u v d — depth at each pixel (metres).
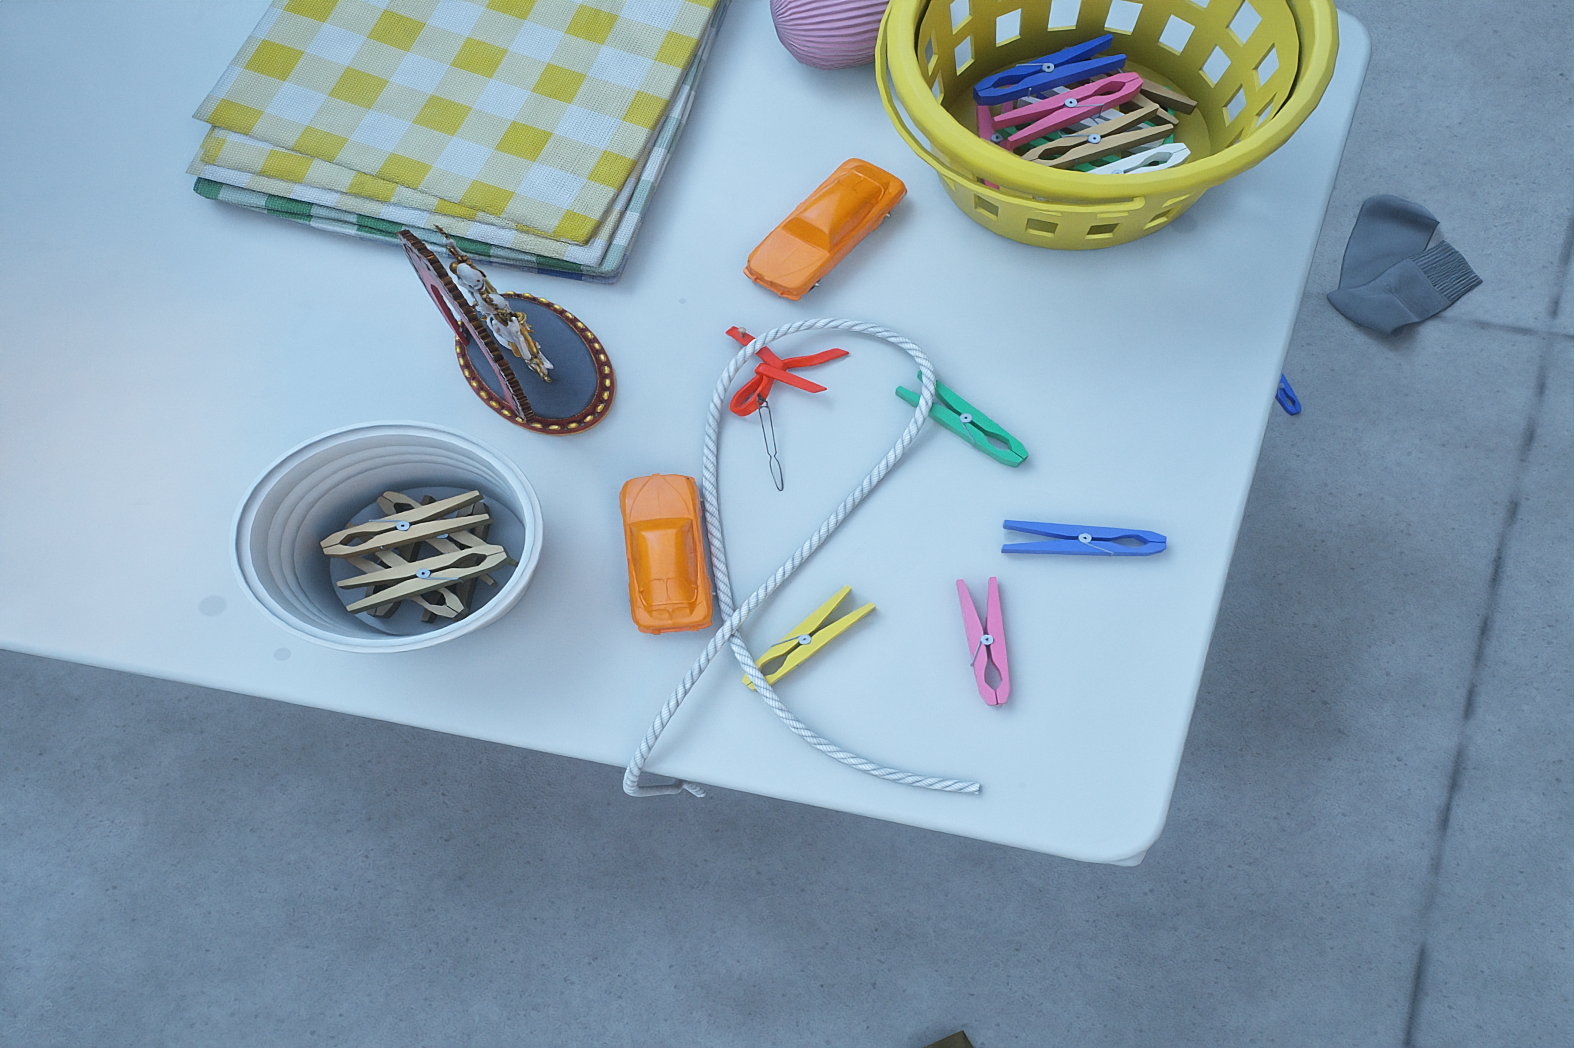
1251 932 1.379
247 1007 1.375
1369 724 1.430
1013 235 0.763
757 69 0.805
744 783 0.698
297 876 1.406
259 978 1.381
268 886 1.404
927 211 0.780
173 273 0.776
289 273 0.775
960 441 0.744
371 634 0.683
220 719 1.449
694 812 1.416
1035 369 0.754
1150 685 0.708
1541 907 1.382
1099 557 0.726
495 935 1.388
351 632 0.670
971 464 0.740
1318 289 1.558
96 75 0.808
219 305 0.770
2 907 1.403
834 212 0.743
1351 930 1.378
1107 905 1.387
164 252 0.779
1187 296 0.764
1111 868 1.396
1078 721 0.703
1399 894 1.387
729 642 0.717
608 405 0.748
